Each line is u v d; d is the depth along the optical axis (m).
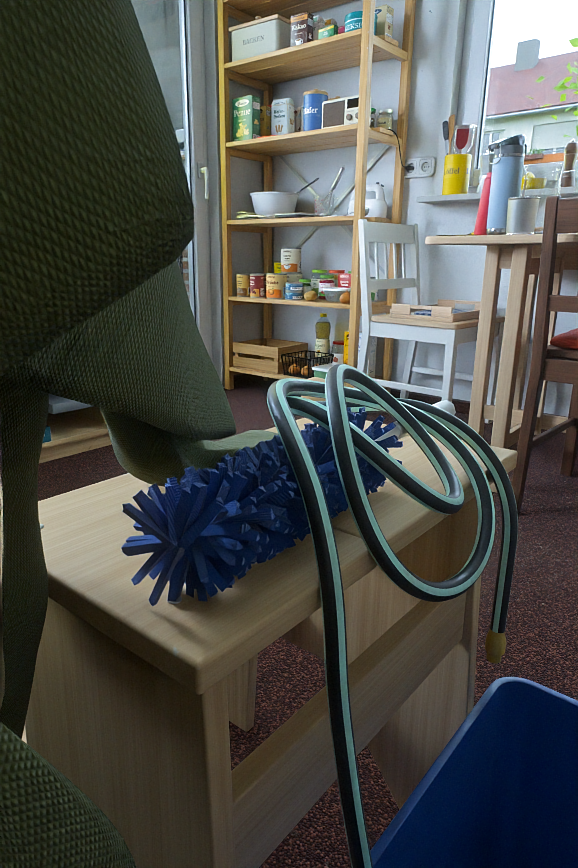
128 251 0.128
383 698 0.499
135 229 0.128
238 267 3.137
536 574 1.357
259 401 2.929
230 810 0.345
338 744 0.354
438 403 0.597
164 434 0.435
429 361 2.807
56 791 0.204
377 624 0.697
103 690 0.381
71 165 0.127
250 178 3.087
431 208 2.652
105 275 0.129
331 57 2.594
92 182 0.127
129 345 0.246
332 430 0.386
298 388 0.467
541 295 1.528
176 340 0.279
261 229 3.145
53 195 0.126
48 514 0.432
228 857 0.350
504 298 2.534
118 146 0.129
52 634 0.411
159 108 0.136
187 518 0.312
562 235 1.511
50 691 0.432
